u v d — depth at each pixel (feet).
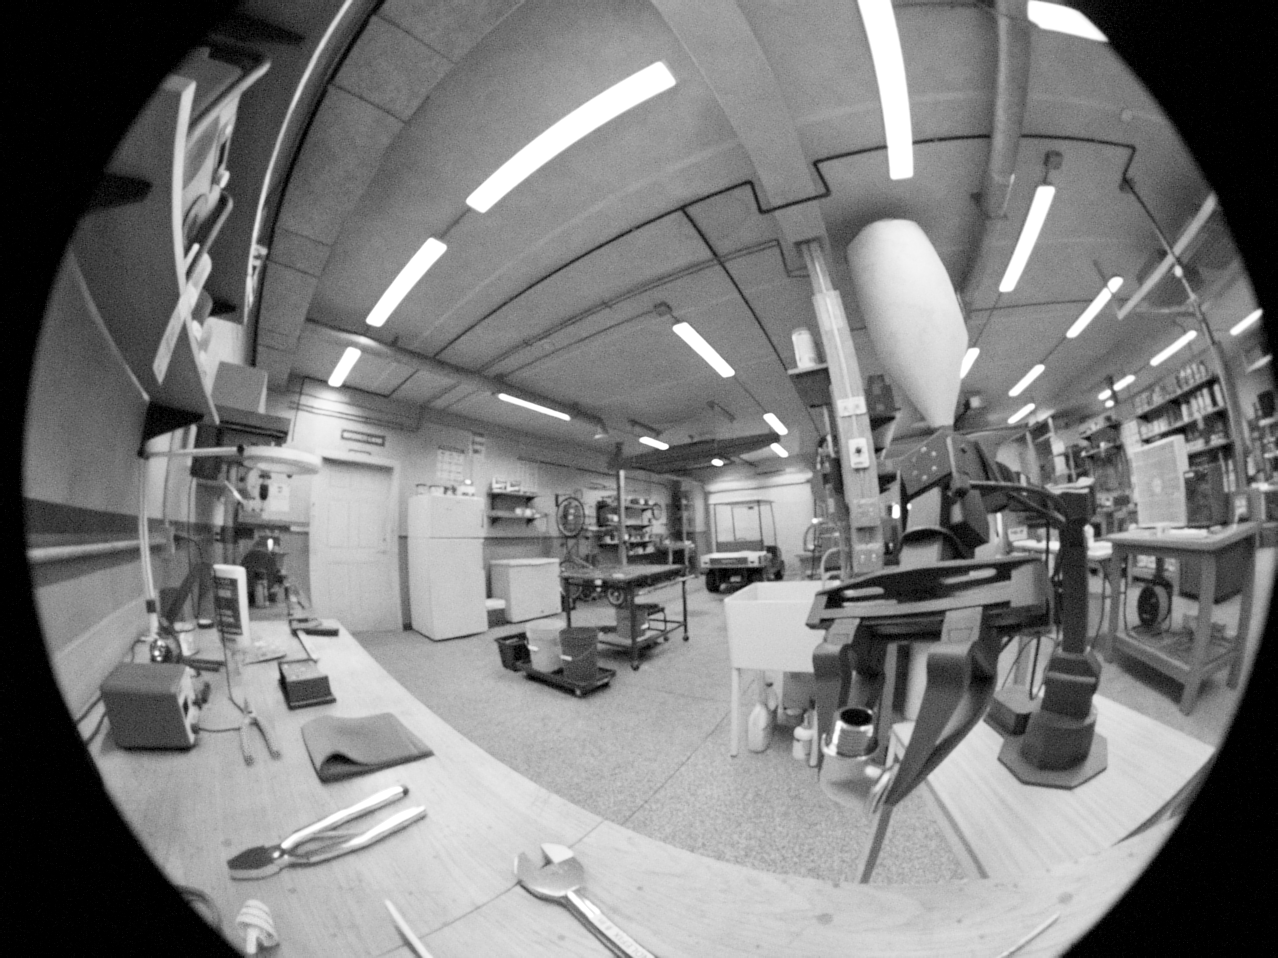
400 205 4.306
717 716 6.395
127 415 0.707
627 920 0.436
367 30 0.977
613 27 2.101
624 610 10.108
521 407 15.220
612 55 2.516
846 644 0.545
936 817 0.880
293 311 5.022
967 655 0.326
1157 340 3.790
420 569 11.651
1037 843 0.361
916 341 4.459
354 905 0.259
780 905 0.438
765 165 3.691
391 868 0.441
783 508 27.810
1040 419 14.270
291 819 0.424
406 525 12.645
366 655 2.074
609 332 9.778
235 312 1.769
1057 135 1.602
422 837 0.609
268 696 1.048
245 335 4.441
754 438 15.212
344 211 3.329
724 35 1.862
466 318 8.262
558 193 4.896
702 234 5.966
